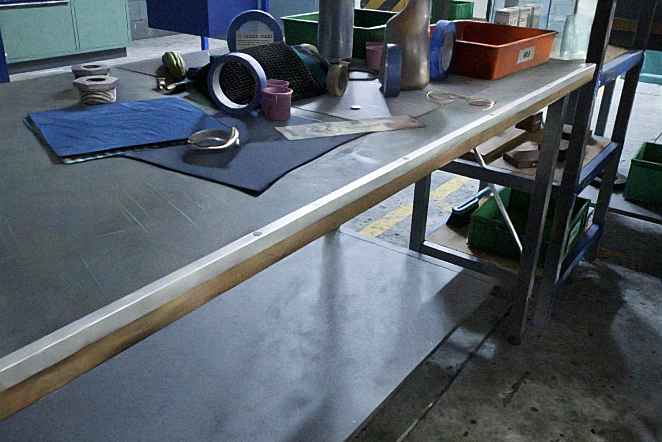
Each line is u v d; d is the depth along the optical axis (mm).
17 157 800
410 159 843
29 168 766
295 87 1125
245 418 1310
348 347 1546
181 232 620
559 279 1941
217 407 1337
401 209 2780
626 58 1887
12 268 545
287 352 1519
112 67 1322
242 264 605
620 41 2213
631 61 1952
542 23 6921
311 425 1298
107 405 1331
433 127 990
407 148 888
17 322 472
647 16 2015
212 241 605
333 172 789
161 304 527
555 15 7759
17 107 1014
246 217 657
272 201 699
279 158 828
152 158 810
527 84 1308
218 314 1659
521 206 2372
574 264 2087
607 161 2075
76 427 1270
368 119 1013
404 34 1161
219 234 619
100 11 5374
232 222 645
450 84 1277
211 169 781
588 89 1641
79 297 506
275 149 862
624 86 2122
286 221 650
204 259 570
